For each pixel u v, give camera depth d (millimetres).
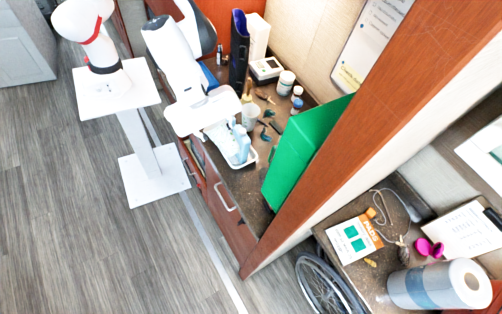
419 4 178
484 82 328
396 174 935
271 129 1098
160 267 1542
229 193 925
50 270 1427
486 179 533
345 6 856
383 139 253
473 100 453
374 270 773
